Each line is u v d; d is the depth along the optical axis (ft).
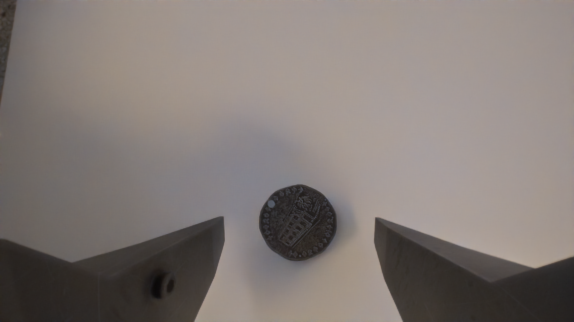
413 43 0.409
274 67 0.407
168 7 0.418
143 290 0.207
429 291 0.229
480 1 0.415
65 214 0.389
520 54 0.406
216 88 0.405
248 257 0.382
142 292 0.206
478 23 0.411
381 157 0.393
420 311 0.243
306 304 0.375
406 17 0.413
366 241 0.382
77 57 0.412
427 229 0.383
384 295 0.375
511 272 0.182
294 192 0.384
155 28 0.415
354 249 0.381
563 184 0.387
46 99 0.406
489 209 0.385
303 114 0.400
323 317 0.373
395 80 0.404
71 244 0.385
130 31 0.415
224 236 0.364
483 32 0.410
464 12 0.413
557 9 0.412
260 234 0.384
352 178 0.391
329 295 0.376
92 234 0.386
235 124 0.400
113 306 0.180
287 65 0.407
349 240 0.383
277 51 0.410
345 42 0.410
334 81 0.405
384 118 0.399
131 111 0.403
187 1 0.419
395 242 0.285
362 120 0.399
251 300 0.376
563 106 0.398
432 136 0.395
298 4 0.417
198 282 0.286
